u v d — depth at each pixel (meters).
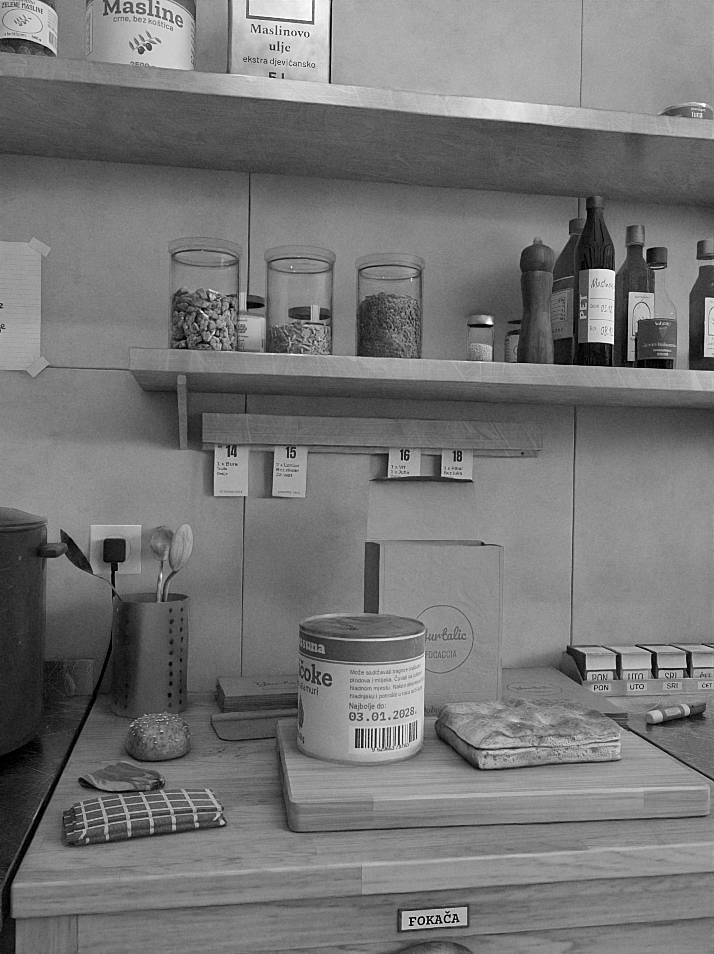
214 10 1.488
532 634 1.592
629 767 1.025
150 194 1.471
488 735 1.008
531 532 1.591
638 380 1.300
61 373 1.448
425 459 1.556
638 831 0.926
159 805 0.921
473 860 0.857
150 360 1.178
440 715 1.119
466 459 1.554
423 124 1.278
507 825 0.936
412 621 1.133
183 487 1.483
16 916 0.784
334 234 1.525
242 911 0.839
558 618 1.601
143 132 1.327
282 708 1.351
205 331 1.230
